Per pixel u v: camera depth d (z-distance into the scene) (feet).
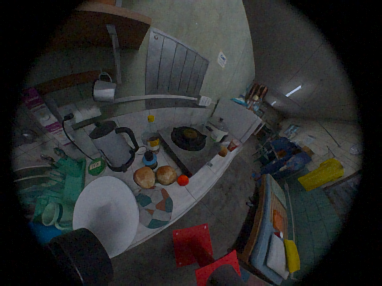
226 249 1.253
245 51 1.033
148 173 0.887
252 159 6.591
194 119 2.406
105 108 0.666
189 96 1.600
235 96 3.124
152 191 0.866
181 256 1.044
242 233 1.740
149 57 0.557
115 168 0.832
